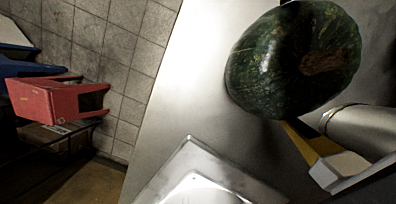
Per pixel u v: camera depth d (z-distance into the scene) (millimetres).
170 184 119
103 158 1199
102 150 1178
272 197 124
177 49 83
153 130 108
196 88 93
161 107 100
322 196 139
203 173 112
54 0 726
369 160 117
